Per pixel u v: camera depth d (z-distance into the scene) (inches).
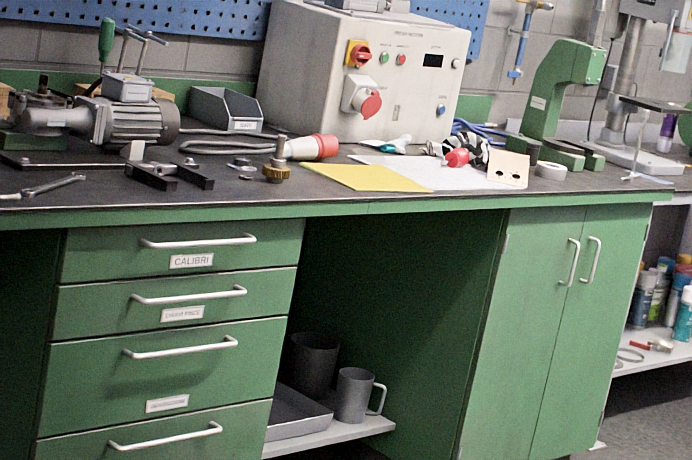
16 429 97.95
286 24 133.62
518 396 141.70
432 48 139.72
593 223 142.47
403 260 139.80
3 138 100.18
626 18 173.23
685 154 192.00
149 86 106.17
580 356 148.57
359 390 137.71
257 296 108.72
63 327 95.34
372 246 142.49
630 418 179.25
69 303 95.11
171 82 129.10
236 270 106.65
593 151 148.72
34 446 96.81
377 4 136.74
